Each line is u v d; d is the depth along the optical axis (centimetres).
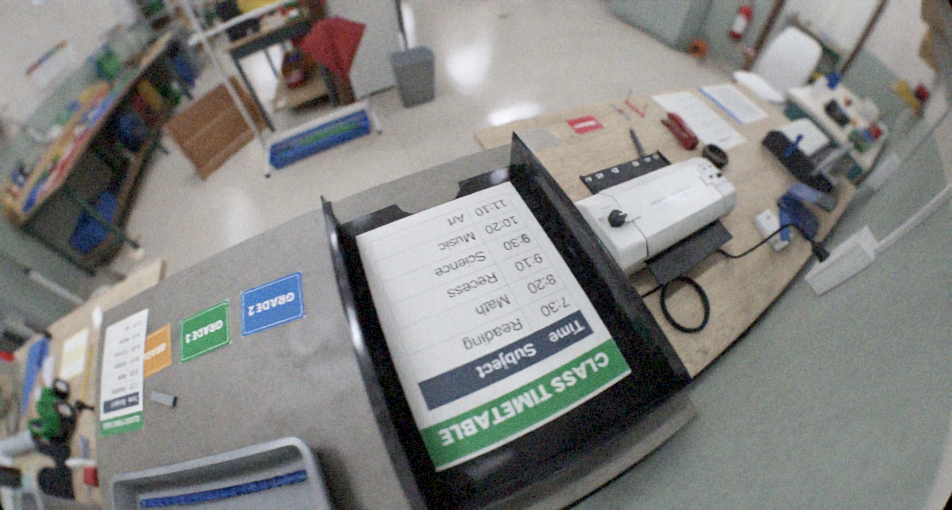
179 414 25.1
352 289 31.8
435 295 33.0
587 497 25.7
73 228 124.5
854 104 111.2
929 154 20.7
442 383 28.1
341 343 30.8
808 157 58.4
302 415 26.6
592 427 25.6
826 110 90.3
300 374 28.8
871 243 23.2
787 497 8.7
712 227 49.8
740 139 72.8
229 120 179.9
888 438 5.5
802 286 43.5
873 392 8.9
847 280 26.1
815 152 62.3
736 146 71.0
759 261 51.0
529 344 30.0
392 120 195.0
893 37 75.3
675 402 26.3
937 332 6.0
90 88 132.3
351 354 30.2
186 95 253.6
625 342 29.9
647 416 20.6
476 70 229.7
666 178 50.6
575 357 29.1
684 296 48.0
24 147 75.5
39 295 84.3
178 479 20.6
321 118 184.2
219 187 171.2
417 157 174.2
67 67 108.0
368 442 25.5
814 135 65.5
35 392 30.5
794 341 26.6
